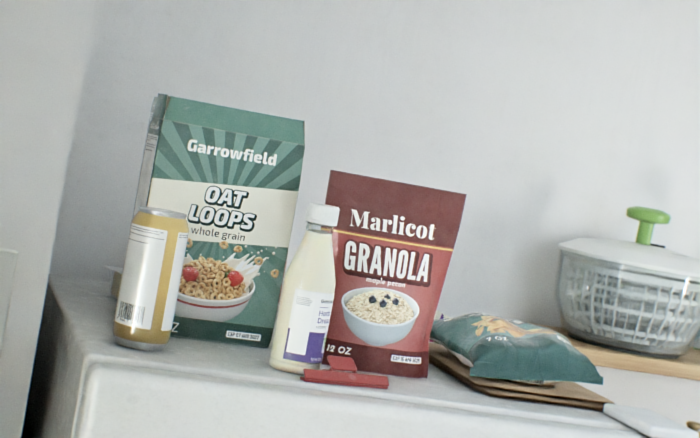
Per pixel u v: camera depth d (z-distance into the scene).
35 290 1.708
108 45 2.125
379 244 1.702
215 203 1.703
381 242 1.703
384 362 1.712
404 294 1.706
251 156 1.714
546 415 1.645
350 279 1.693
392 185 1.717
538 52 2.312
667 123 2.388
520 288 2.347
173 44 2.151
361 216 1.704
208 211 1.701
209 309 1.717
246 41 2.181
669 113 2.388
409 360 1.721
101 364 1.457
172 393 1.451
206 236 1.704
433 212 1.731
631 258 2.132
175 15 2.147
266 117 1.722
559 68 2.325
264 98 2.197
